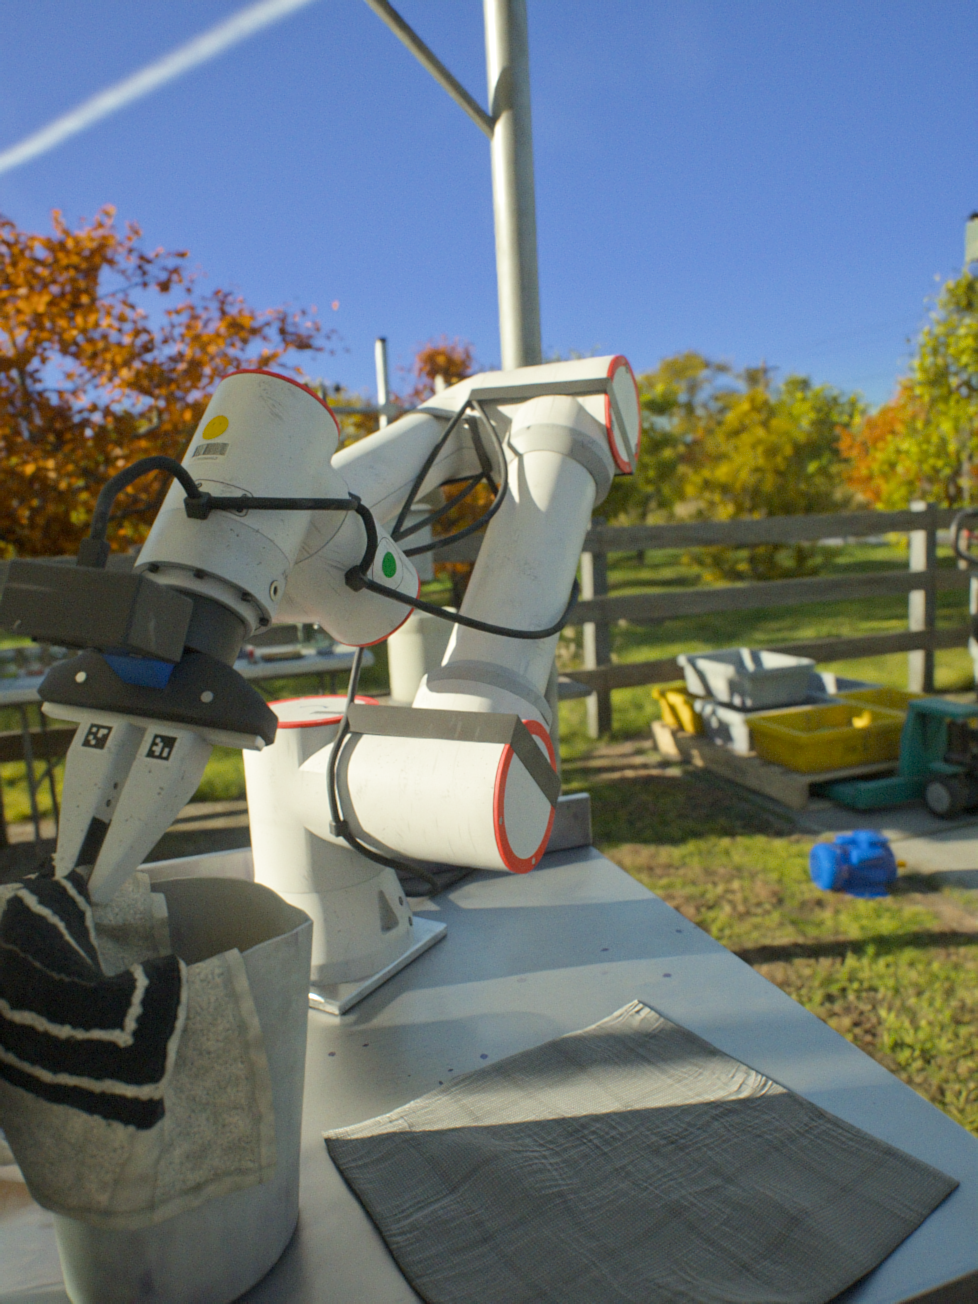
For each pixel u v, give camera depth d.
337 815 0.663
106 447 7.463
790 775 3.610
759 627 9.115
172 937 0.506
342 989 0.688
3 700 3.118
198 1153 0.393
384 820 0.653
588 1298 0.413
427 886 0.906
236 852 0.867
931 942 2.426
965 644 5.589
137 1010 0.359
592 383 0.830
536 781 0.672
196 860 0.854
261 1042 0.400
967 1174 0.478
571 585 0.786
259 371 0.506
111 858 0.409
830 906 2.704
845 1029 2.029
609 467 0.840
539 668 0.717
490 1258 0.439
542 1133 0.527
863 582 5.270
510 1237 0.450
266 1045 0.423
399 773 0.648
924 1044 1.975
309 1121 0.551
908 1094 0.546
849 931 2.532
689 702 4.309
